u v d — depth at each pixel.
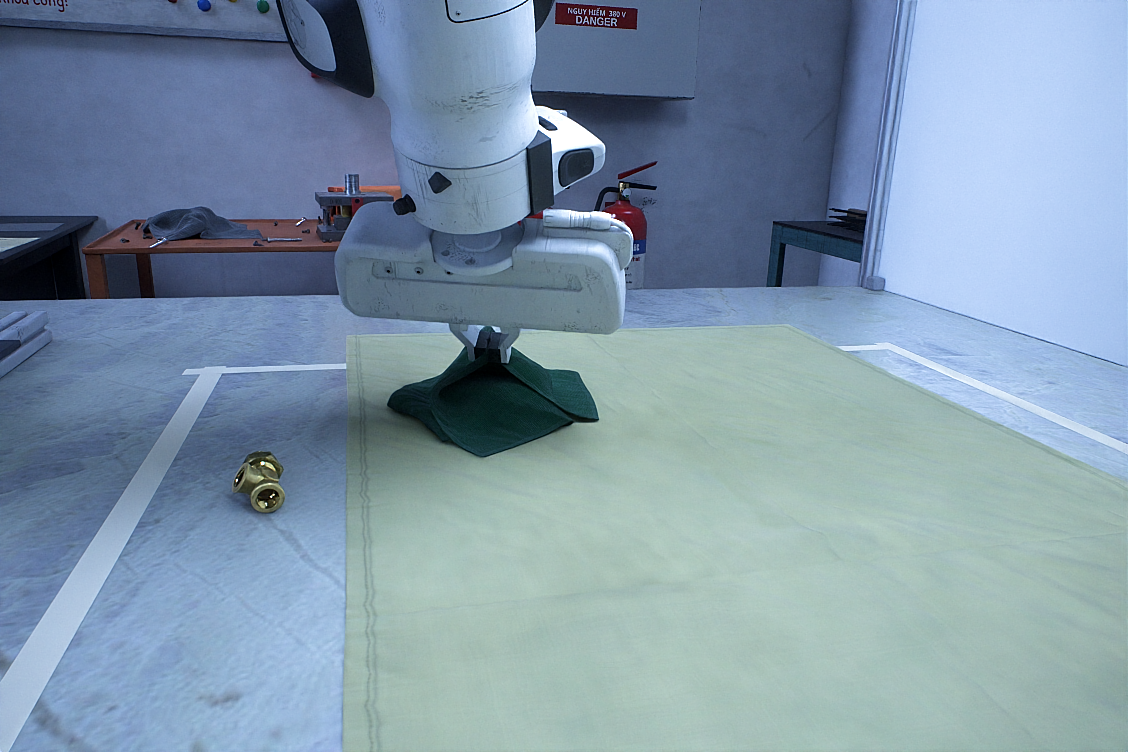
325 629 0.360
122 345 0.792
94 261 1.581
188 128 2.060
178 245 1.689
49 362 0.731
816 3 2.437
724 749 0.296
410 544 0.433
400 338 0.846
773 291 1.166
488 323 0.579
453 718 0.307
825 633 0.367
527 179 0.486
